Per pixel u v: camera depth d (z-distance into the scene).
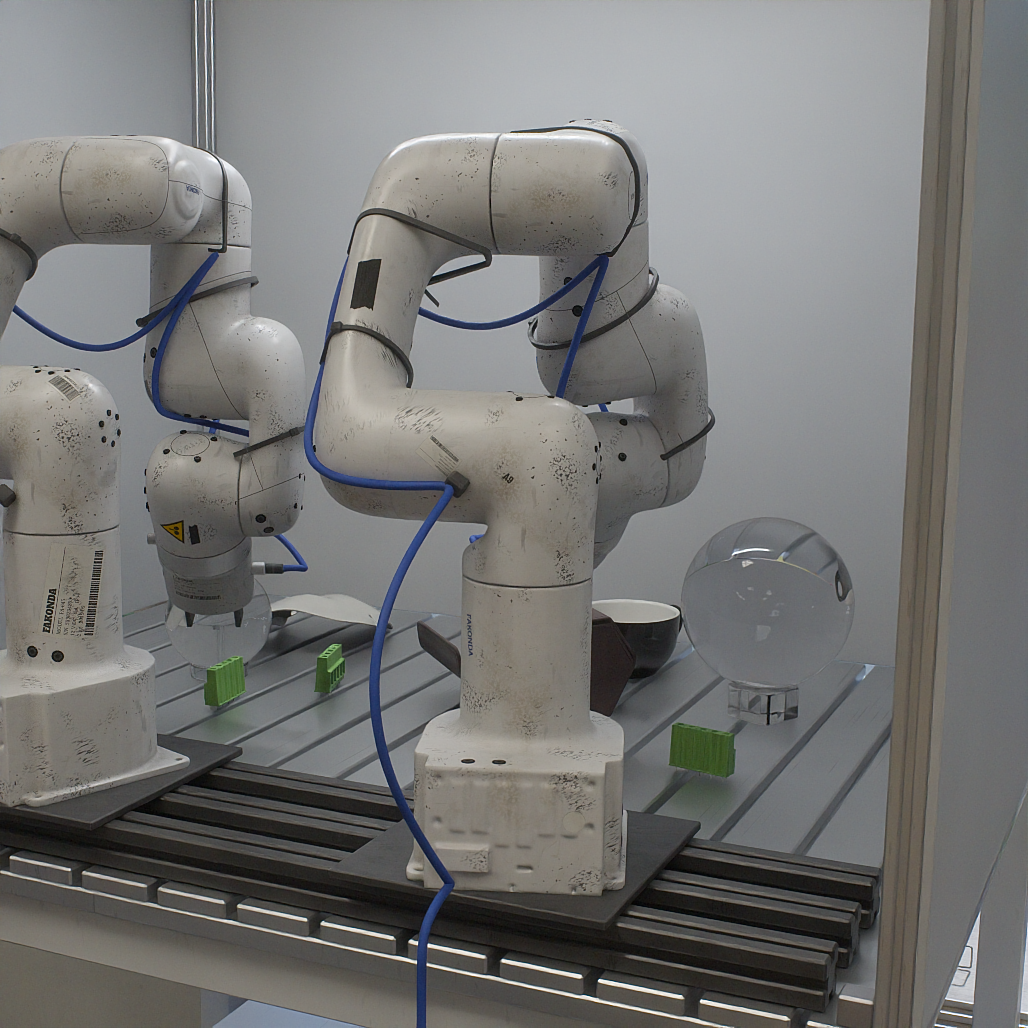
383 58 1.732
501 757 0.954
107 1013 2.169
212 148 1.825
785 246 1.588
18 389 1.093
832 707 1.486
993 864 1.092
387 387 0.984
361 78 1.746
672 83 1.609
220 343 1.259
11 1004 2.233
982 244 0.807
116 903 1.051
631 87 1.627
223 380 1.258
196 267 1.252
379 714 0.861
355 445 0.964
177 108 1.790
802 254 1.583
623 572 1.708
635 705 1.462
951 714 0.841
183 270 1.252
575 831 0.936
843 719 1.428
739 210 1.601
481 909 0.954
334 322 1.001
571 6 1.639
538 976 0.932
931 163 0.778
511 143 1.049
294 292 1.818
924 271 0.787
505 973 0.940
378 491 0.968
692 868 1.027
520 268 1.704
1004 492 0.973
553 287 1.156
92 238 1.202
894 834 0.834
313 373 1.823
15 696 1.064
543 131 1.082
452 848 0.941
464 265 1.729
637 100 1.626
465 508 0.964
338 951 0.986
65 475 1.087
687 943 0.904
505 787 0.935
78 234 1.200
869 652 1.614
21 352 1.591
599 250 1.061
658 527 1.685
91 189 1.171
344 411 0.972
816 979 0.877
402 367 1.023
